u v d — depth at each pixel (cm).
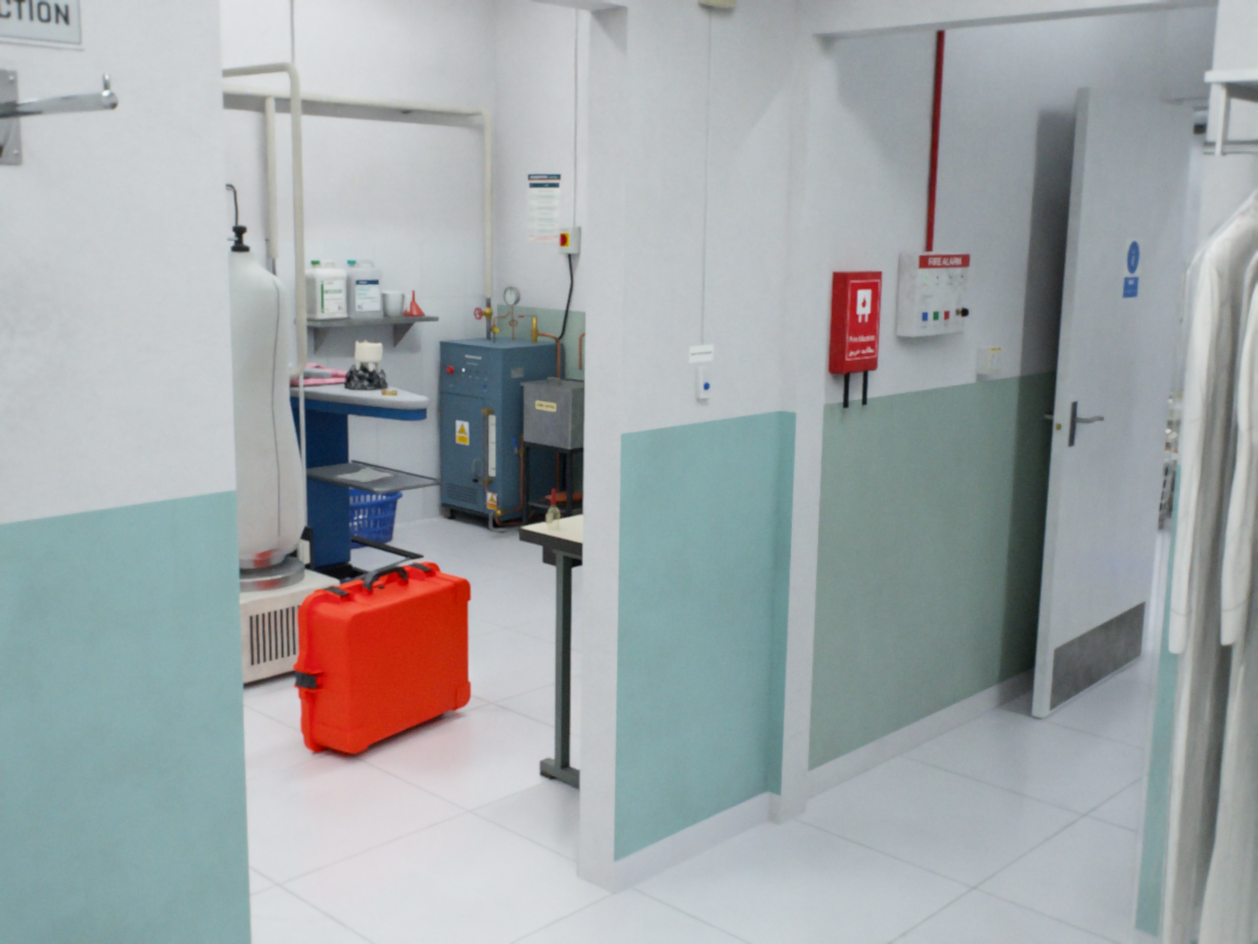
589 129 315.1
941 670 444.7
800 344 357.2
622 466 321.7
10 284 214.5
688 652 349.0
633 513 326.7
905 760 428.0
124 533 233.9
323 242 683.4
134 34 223.3
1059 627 464.7
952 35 398.2
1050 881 351.0
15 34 209.5
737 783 372.1
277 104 655.4
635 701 336.7
